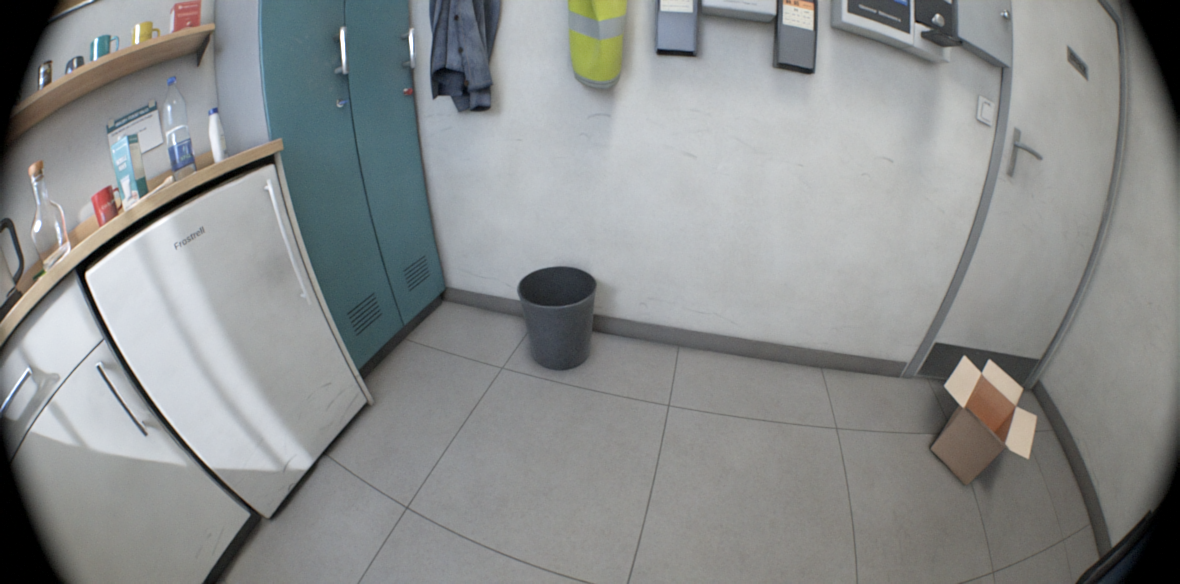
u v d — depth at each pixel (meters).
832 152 0.825
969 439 0.621
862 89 0.696
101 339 0.174
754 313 1.175
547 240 1.272
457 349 1.309
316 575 0.504
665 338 1.332
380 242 1.104
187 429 0.373
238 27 0.439
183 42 0.323
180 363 0.376
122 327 0.229
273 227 0.609
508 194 1.219
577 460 0.915
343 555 0.579
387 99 0.969
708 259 1.128
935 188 0.734
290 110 0.634
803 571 0.575
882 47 0.604
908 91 0.635
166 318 0.343
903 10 0.459
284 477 0.642
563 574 0.635
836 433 0.922
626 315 1.342
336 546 0.594
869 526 0.626
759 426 0.987
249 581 0.397
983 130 0.558
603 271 1.272
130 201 0.298
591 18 0.752
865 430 0.909
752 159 0.921
